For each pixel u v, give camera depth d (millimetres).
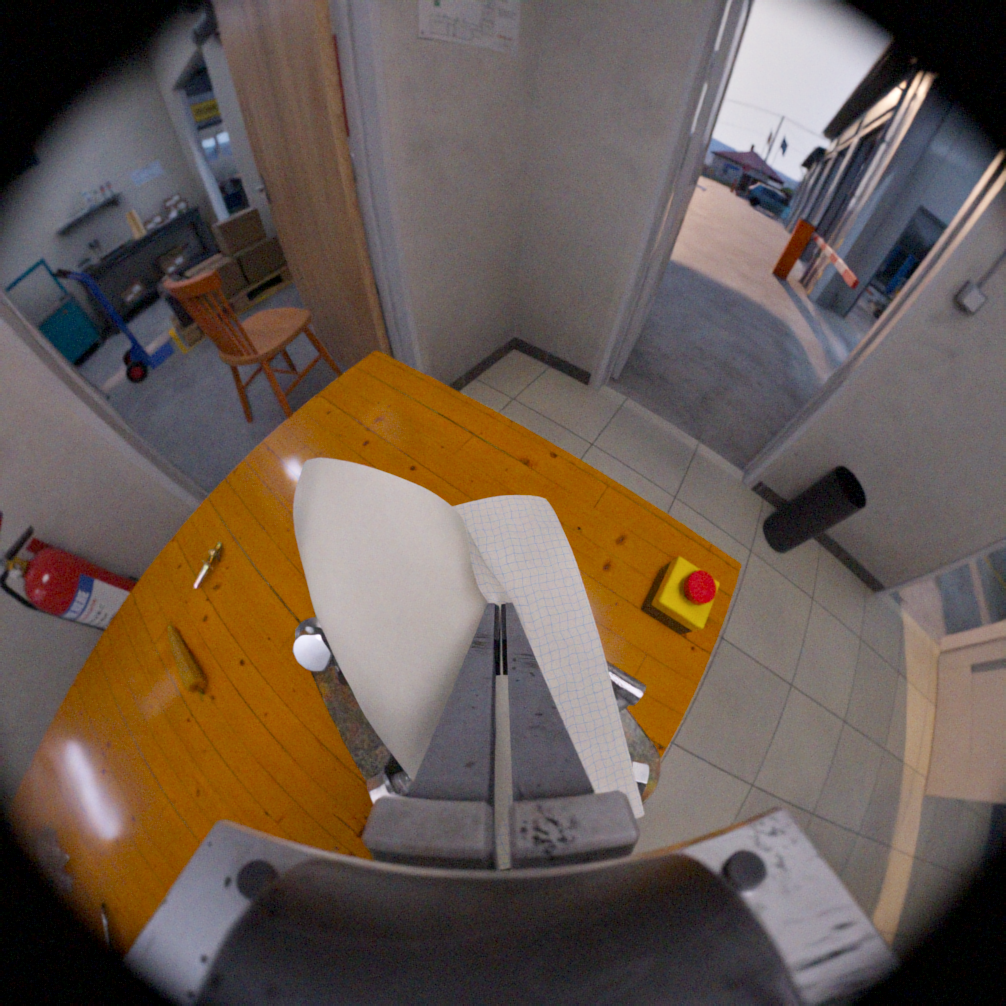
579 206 953
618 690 169
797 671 1007
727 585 414
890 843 514
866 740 816
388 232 744
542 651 170
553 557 197
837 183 3186
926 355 510
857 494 920
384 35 265
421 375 567
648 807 788
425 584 162
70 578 312
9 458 193
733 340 2131
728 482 1434
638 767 150
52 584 269
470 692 85
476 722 72
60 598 283
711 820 745
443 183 724
